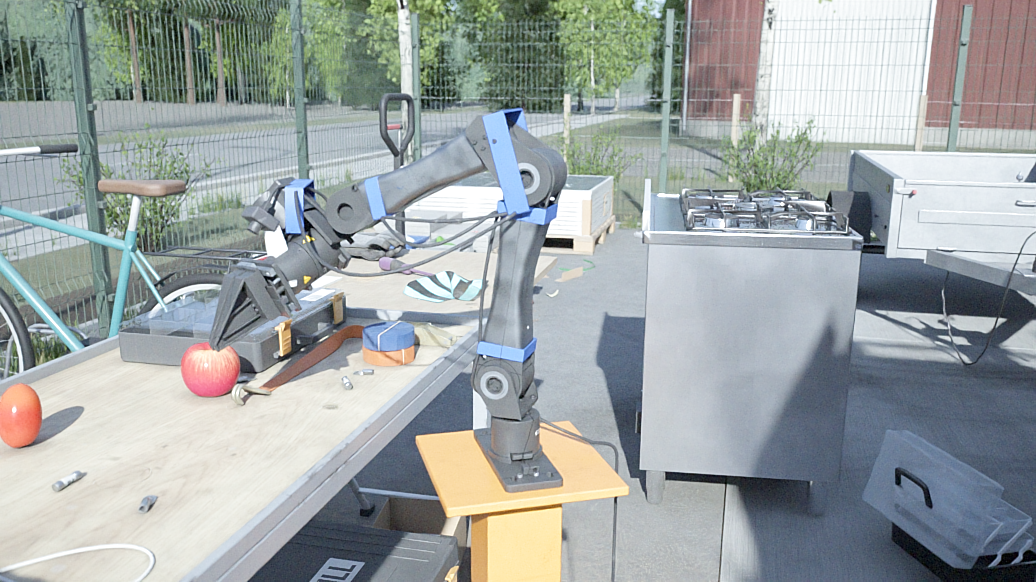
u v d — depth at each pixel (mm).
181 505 969
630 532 2542
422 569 1653
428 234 6010
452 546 1735
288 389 1338
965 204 4174
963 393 3714
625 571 2338
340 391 1330
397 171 1105
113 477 1036
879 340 4482
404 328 1482
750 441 2593
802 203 2846
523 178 1054
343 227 1147
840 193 5293
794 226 2608
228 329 1119
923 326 4749
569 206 6646
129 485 1016
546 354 4214
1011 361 4152
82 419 1214
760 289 2487
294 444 1134
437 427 3310
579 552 2431
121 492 998
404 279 2095
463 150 1070
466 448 1209
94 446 1124
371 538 1764
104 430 1176
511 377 1109
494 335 1113
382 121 3396
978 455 3089
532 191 1044
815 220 2472
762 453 2596
